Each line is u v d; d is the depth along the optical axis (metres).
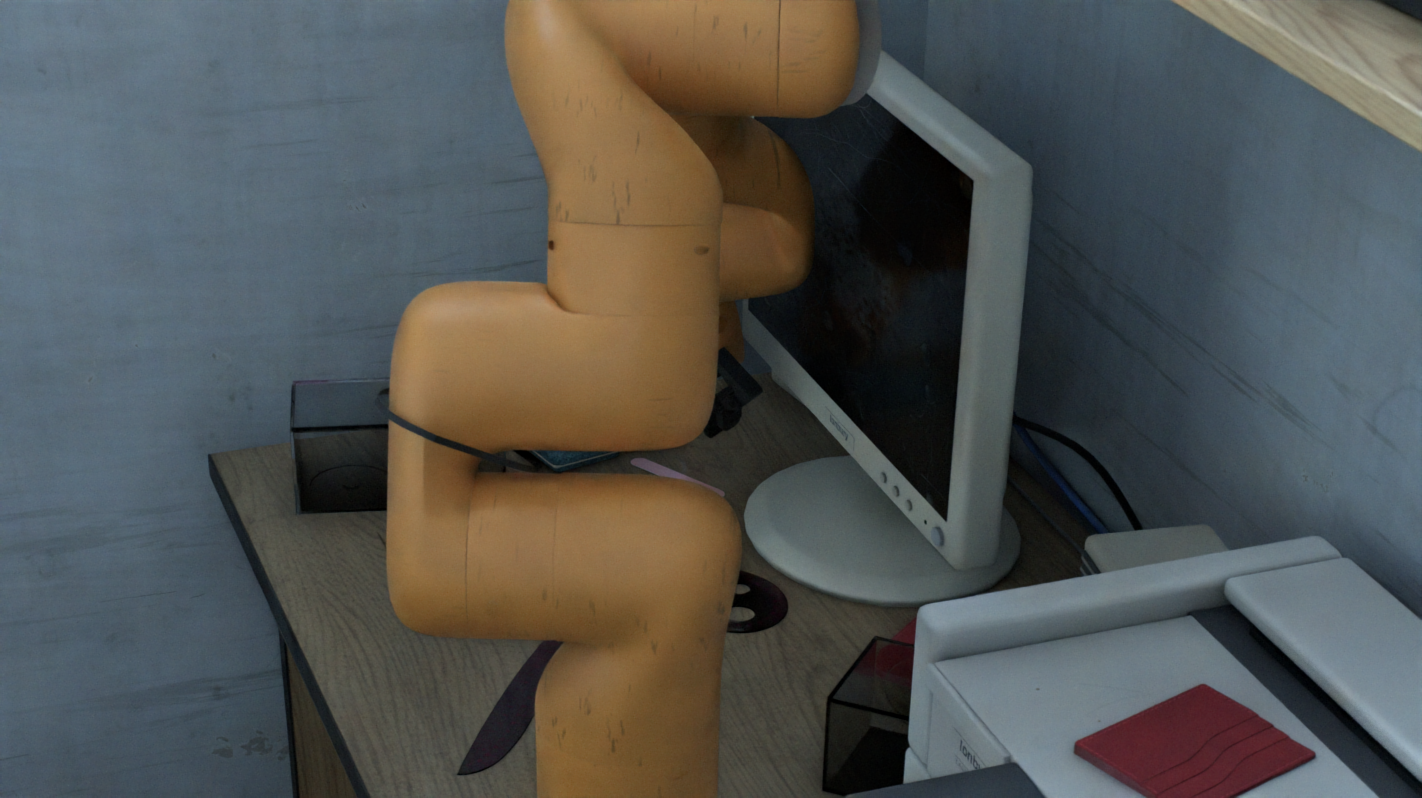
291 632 1.760
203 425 1.998
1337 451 1.592
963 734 1.443
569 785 1.403
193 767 2.161
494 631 1.347
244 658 2.122
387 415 1.319
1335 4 1.161
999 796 1.349
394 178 1.944
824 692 1.706
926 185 1.615
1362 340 1.544
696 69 1.348
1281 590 1.491
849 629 1.773
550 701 1.391
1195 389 1.740
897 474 1.745
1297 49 1.120
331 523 1.888
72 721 2.098
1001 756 1.384
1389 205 1.494
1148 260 1.768
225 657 2.115
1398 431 1.527
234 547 2.064
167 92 1.850
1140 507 1.843
